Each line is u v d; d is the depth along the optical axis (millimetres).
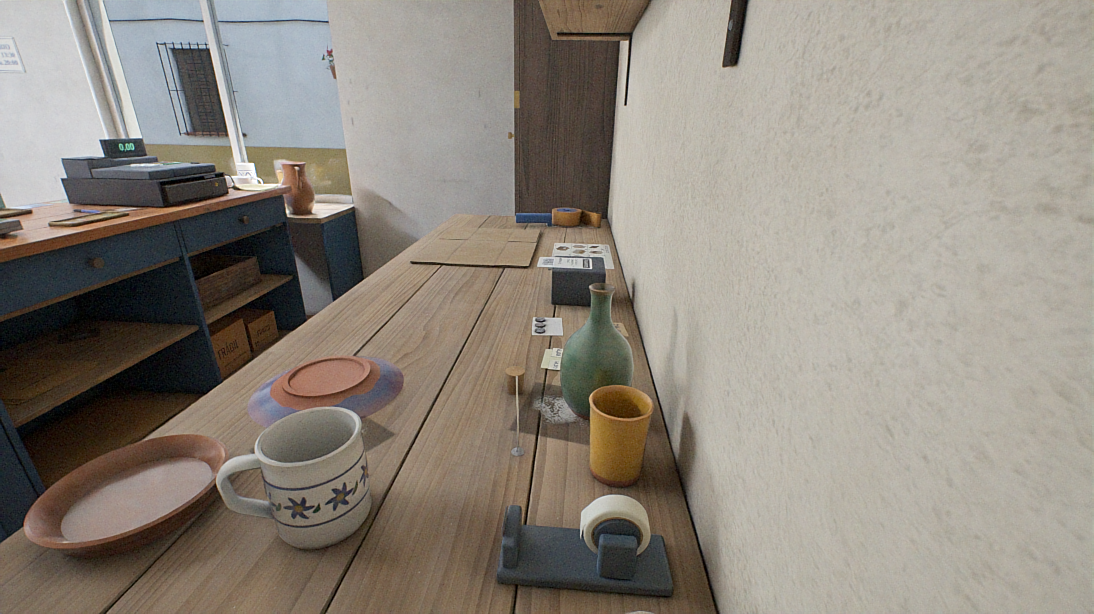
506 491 481
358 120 2691
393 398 636
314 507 391
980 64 149
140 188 1763
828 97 240
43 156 2905
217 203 1941
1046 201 126
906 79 183
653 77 839
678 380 541
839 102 229
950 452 154
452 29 2484
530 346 792
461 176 2768
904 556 172
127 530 417
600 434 470
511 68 2534
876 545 188
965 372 149
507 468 513
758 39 340
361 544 420
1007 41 140
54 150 2886
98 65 2756
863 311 203
